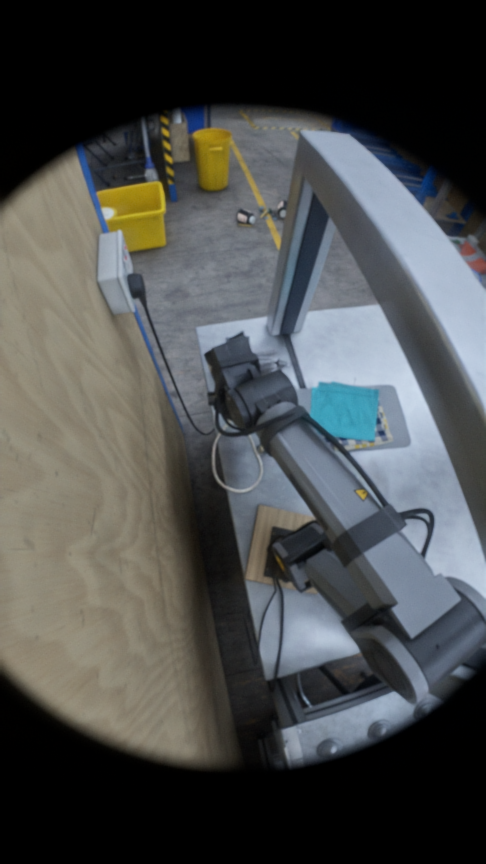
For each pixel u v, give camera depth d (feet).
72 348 0.935
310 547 1.368
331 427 2.237
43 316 0.755
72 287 0.997
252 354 1.189
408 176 6.168
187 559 2.671
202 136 6.322
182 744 1.118
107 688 0.684
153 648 1.149
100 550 0.878
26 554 0.525
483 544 0.732
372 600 0.698
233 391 1.075
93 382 1.092
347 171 1.042
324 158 1.095
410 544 0.703
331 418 2.269
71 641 0.596
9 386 0.567
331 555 1.296
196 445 4.777
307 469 0.861
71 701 0.510
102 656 0.715
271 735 3.402
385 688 1.415
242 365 1.209
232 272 6.122
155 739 0.857
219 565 4.175
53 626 0.548
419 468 2.203
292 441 0.930
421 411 2.373
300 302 2.211
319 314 2.677
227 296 5.878
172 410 3.781
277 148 8.339
